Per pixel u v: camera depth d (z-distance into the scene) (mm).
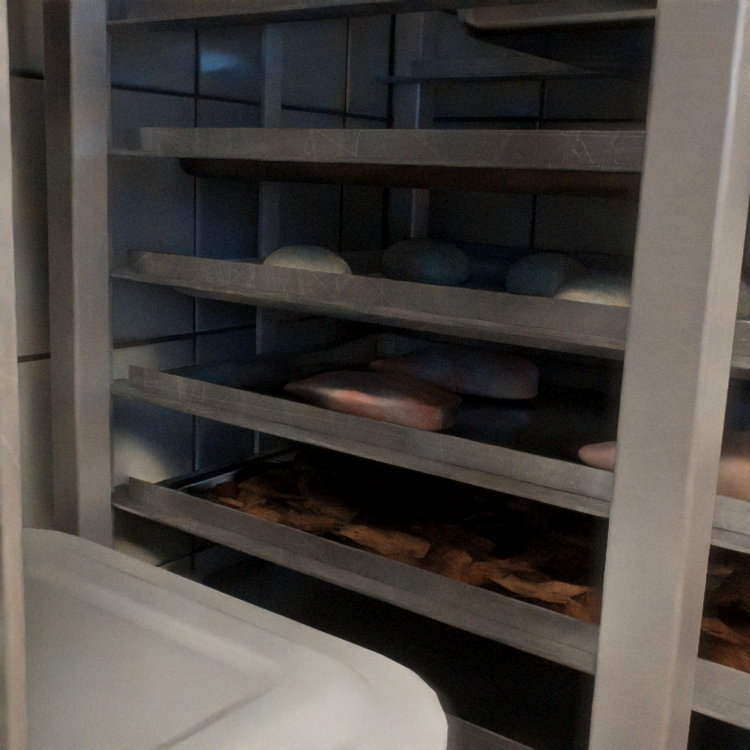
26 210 692
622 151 462
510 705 610
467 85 963
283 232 915
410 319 528
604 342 464
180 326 828
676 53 319
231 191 853
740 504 450
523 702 614
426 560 643
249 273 615
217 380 773
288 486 765
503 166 483
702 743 577
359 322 1033
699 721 601
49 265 664
